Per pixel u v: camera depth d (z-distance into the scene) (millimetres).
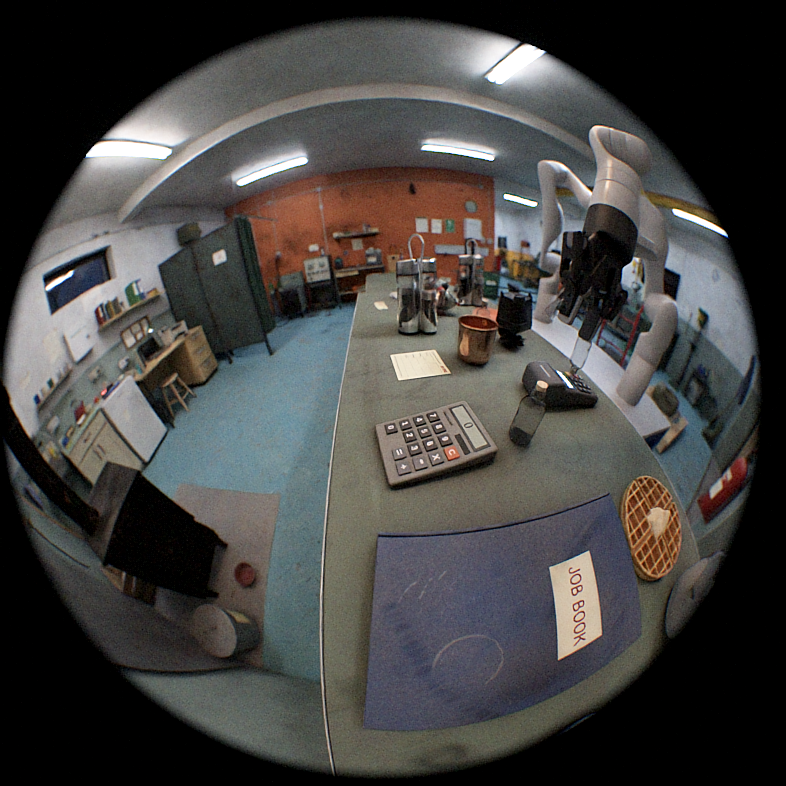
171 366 2155
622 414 276
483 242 3724
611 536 119
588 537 133
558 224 456
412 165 2619
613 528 125
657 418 284
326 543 204
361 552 195
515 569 138
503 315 463
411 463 263
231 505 1130
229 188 1950
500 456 270
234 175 1598
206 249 1737
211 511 1076
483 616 110
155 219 1212
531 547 150
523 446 276
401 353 513
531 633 81
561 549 137
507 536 167
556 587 108
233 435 1652
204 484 1247
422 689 60
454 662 79
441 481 255
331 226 3483
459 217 3393
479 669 67
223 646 306
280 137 1093
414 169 2715
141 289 1324
